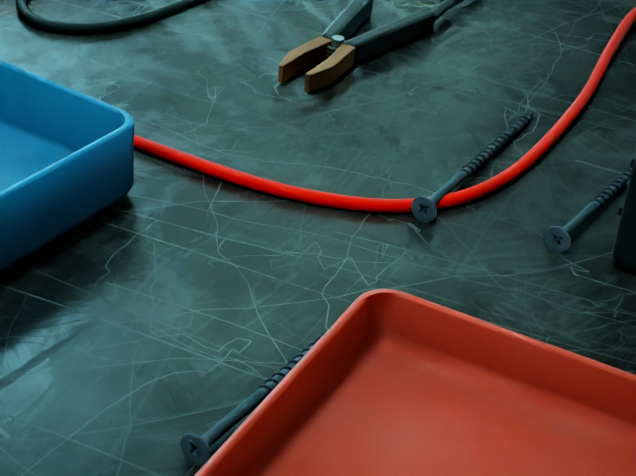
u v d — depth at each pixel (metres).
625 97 0.572
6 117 0.498
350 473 0.360
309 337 0.414
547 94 0.568
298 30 0.602
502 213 0.484
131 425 0.374
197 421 0.378
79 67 0.555
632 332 0.429
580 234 0.476
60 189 0.435
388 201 0.476
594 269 0.458
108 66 0.558
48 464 0.358
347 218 0.473
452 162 0.513
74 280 0.429
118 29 0.587
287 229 0.464
